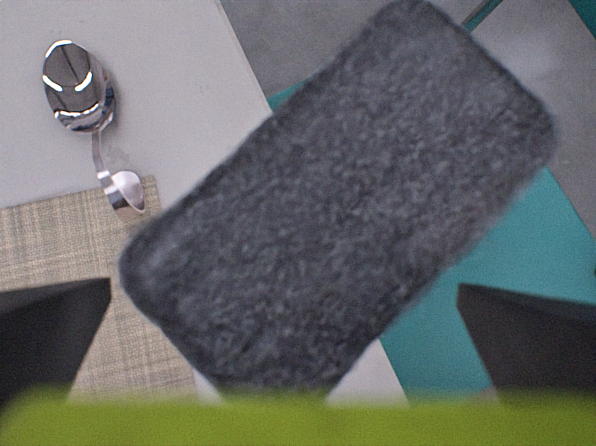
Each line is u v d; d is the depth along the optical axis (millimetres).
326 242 101
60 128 295
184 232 99
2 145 293
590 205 1059
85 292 98
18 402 73
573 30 1129
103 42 305
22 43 304
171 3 311
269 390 95
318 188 103
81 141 294
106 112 291
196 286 97
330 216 102
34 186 289
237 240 99
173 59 305
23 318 74
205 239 99
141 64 304
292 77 1093
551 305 83
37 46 304
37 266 279
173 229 100
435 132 108
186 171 293
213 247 99
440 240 104
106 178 246
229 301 97
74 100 297
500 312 93
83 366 271
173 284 97
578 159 1076
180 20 309
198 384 272
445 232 104
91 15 308
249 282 98
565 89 1103
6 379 69
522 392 85
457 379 556
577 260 583
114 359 272
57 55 296
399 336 563
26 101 298
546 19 1132
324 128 106
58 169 291
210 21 310
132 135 296
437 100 110
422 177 106
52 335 84
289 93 610
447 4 1132
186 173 293
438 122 108
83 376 270
